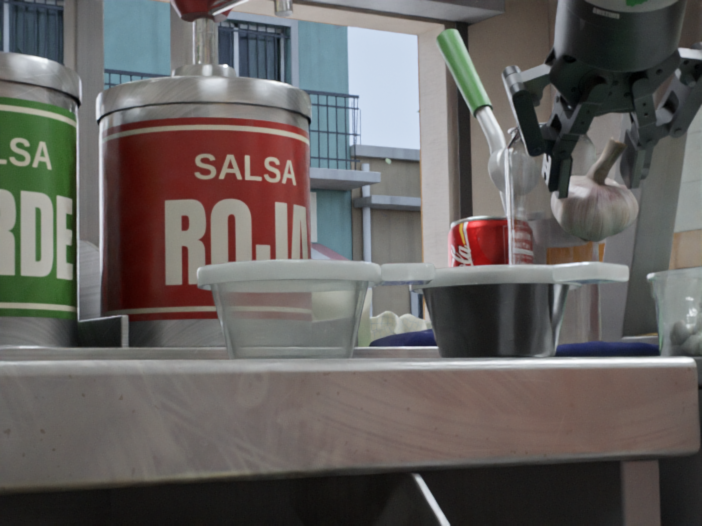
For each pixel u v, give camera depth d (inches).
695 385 22.57
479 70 260.19
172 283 29.10
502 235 43.73
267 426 18.58
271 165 29.86
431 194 259.02
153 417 17.77
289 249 30.09
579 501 23.63
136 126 29.68
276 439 18.64
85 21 43.57
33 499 39.93
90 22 43.66
